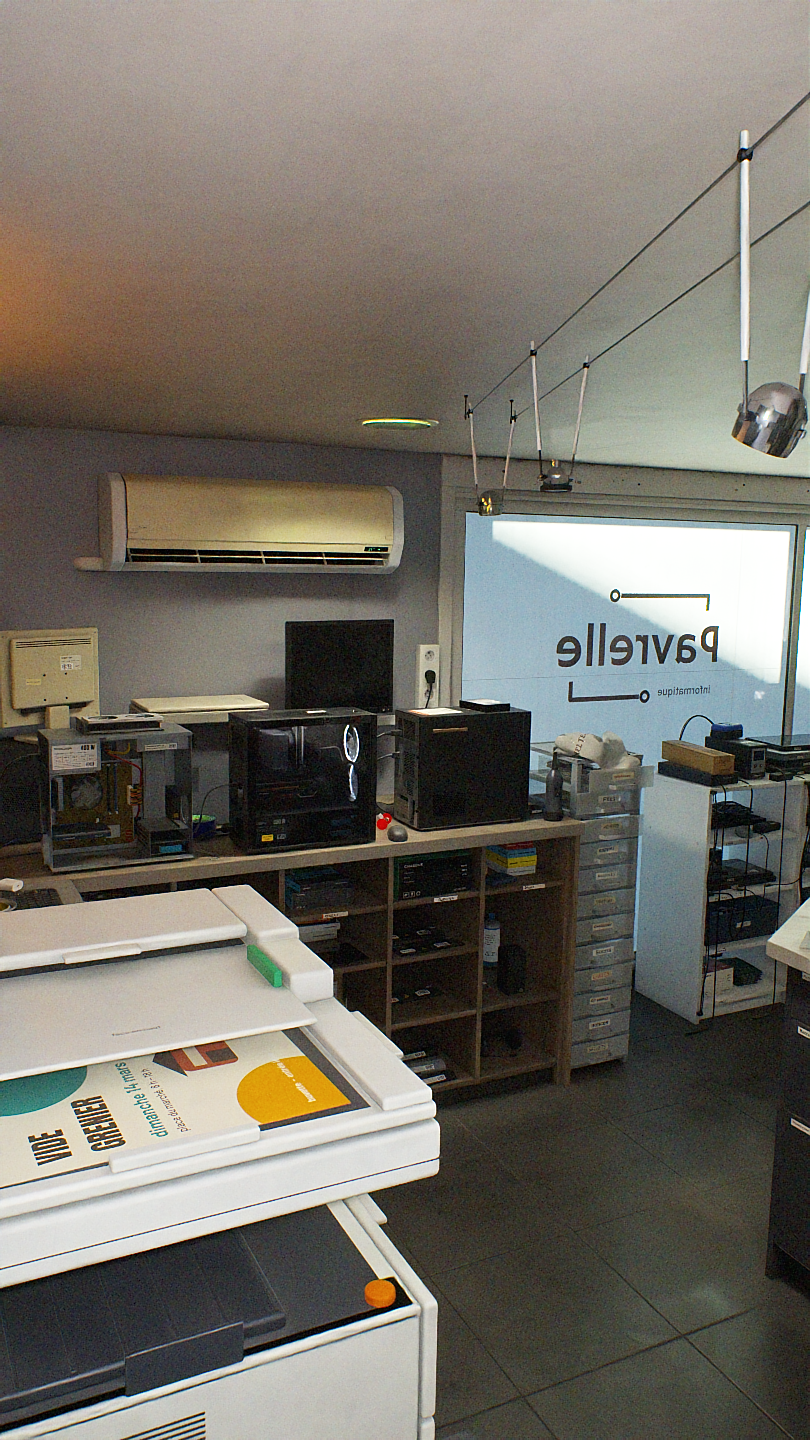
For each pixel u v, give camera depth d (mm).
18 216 1259
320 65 859
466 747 3544
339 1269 1054
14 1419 863
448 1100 3685
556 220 1240
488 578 4184
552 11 768
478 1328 2615
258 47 831
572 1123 3582
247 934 1248
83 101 935
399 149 1033
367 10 771
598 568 4403
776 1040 4235
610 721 4536
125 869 3045
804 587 4979
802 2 749
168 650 3640
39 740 3052
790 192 1132
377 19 784
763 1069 3989
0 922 1230
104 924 1230
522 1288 2762
